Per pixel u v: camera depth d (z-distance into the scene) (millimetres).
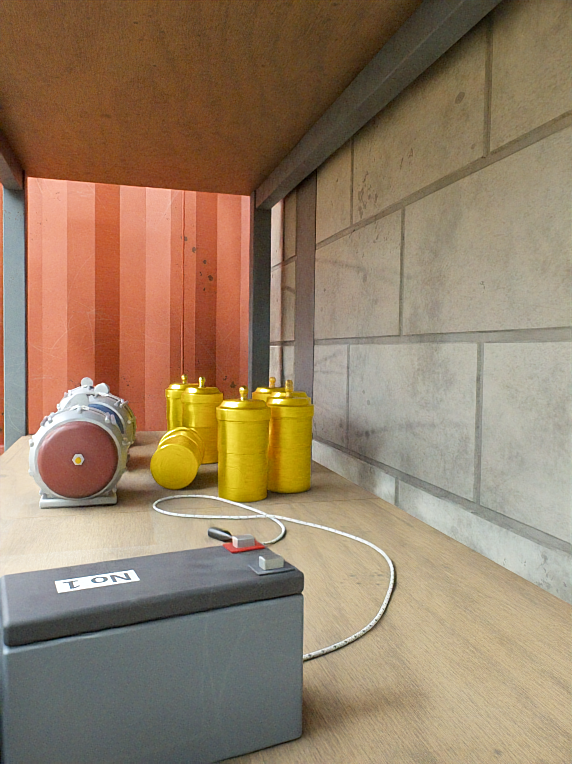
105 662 287
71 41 844
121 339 1837
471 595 542
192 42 842
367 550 661
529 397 673
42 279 1769
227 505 845
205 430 1142
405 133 963
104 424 829
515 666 420
